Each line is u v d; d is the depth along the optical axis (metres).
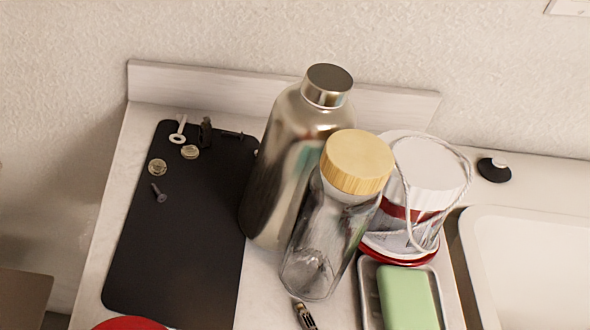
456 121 0.823
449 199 0.611
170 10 0.785
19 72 0.935
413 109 0.803
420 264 0.668
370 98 0.805
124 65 0.876
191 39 0.814
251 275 0.686
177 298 0.663
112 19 0.817
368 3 0.719
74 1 0.808
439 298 0.645
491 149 0.841
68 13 0.826
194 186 0.777
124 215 0.751
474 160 0.826
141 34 0.826
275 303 0.660
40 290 1.158
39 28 0.858
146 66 0.848
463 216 0.759
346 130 0.535
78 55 0.881
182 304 0.658
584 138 0.799
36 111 0.997
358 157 0.511
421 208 0.619
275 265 0.694
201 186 0.777
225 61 0.830
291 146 0.575
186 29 0.803
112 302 0.662
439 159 0.641
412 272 0.645
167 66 0.847
